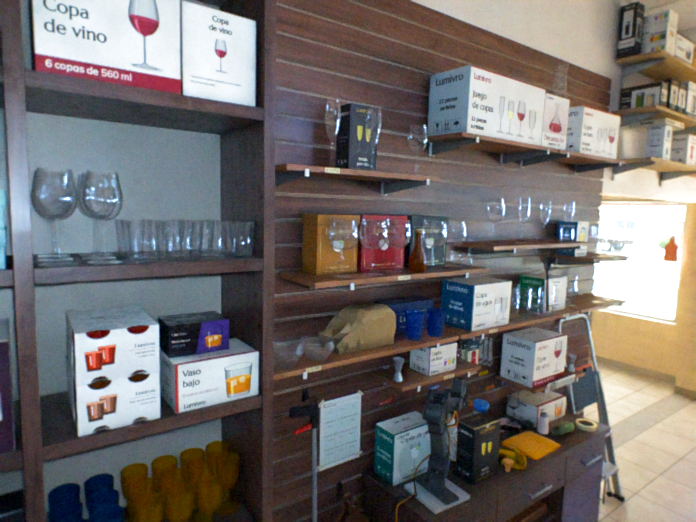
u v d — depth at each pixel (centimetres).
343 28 177.7
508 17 237.1
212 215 156.1
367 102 187.9
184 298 153.4
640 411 437.4
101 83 103.9
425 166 210.7
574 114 245.8
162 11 110.2
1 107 118.4
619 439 381.5
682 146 328.3
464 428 198.7
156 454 153.2
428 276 182.7
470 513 188.8
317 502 193.7
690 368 474.1
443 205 220.2
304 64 170.1
